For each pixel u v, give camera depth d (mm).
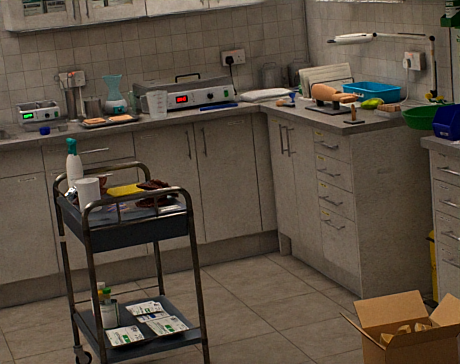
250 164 5760
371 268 4886
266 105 5604
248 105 5672
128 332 4118
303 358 4398
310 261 5631
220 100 5797
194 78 5844
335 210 5026
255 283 5441
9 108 5807
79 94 5930
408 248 4937
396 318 4249
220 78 5801
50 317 5251
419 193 4902
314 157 5160
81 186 4017
